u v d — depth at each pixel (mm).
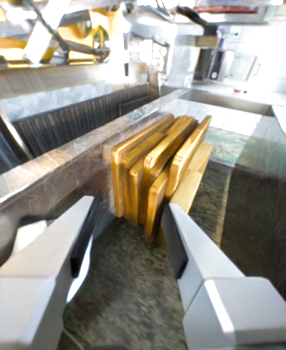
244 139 1007
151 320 311
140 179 268
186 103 611
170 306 330
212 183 648
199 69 2814
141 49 705
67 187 204
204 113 1382
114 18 495
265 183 294
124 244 426
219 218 513
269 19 1041
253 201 315
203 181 654
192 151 287
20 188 150
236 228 347
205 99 561
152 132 360
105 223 347
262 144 404
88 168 227
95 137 239
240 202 391
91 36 448
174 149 297
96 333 292
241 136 1041
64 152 201
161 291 349
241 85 2649
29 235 151
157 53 791
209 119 389
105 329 297
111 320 307
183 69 1302
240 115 1402
